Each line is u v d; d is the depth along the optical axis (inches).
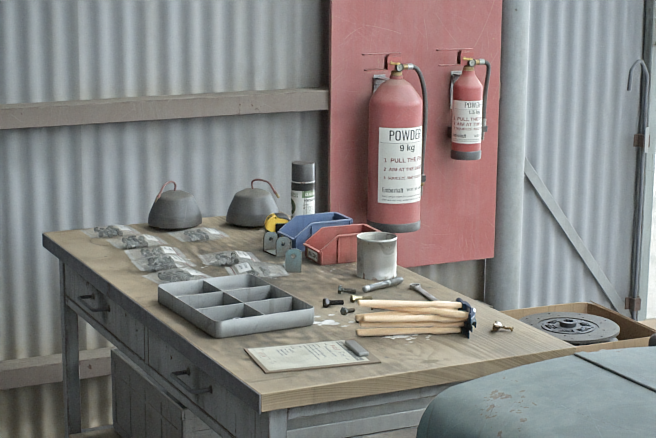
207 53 189.19
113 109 180.56
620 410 88.63
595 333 184.42
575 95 222.92
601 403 89.89
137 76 185.86
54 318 187.11
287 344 120.76
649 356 99.23
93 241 156.22
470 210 205.53
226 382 114.27
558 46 219.61
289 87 195.48
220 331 121.85
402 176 190.24
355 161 195.94
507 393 92.75
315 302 133.40
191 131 189.99
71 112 178.28
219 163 192.88
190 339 121.88
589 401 90.33
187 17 186.87
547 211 224.90
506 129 205.74
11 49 177.71
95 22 181.75
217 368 115.75
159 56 186.64
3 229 181.93
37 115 176.48
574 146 224.97
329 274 143.37
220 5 188.88
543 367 96.61
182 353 122.77
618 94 226.26
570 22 220.09
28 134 180.67
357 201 197.26
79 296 149.10
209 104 186.04
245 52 191.79
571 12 219.76
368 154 192.71
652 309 255.85
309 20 194.89
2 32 176.67
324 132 199.16
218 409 120.68
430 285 139.60
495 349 119.87
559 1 218.15
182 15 186.88
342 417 116.34
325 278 141.85
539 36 217.87
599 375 94.77
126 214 188.27
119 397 161.71
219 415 120.60
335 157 194.49
